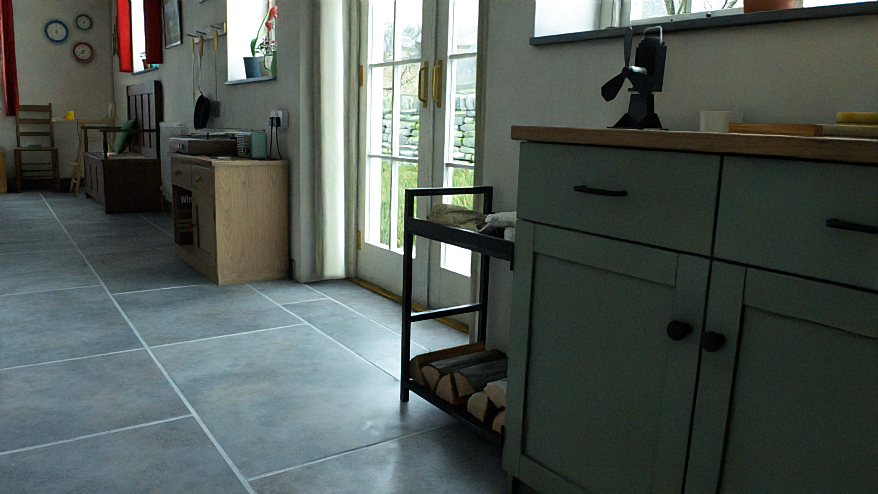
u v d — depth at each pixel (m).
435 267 2.782
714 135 0.927
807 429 0.868
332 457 1.576
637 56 1.319
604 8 1.909
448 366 1.807
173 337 2.386
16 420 1.677
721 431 0.968
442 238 1.673
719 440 0.972
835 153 0.792
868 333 0.788
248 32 3.976
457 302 2.673
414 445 1.647
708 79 1.377
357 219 3.321
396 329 2.579
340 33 3.006
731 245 0.933
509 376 1.366
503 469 1.544
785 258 0.869
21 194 6.462
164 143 5.169
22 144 6.906
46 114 6.991
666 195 1.017
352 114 3.230
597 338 1.169
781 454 0.900
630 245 1.083
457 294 2.668
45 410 1.745
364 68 3.142
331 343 2.390
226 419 1.749
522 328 1.320
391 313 2.794
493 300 2.034
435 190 1.838
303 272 3.266
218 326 2.534
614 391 1.146
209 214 3.195
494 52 1.935
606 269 1.129
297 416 1.786
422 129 2.778
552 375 1.271
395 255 3.043
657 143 1.007
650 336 1.073
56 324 2.474
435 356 1.903
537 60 1.792
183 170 3.515
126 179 5.358
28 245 3.946
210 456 1.551
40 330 2.396
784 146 0.844
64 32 6.938
